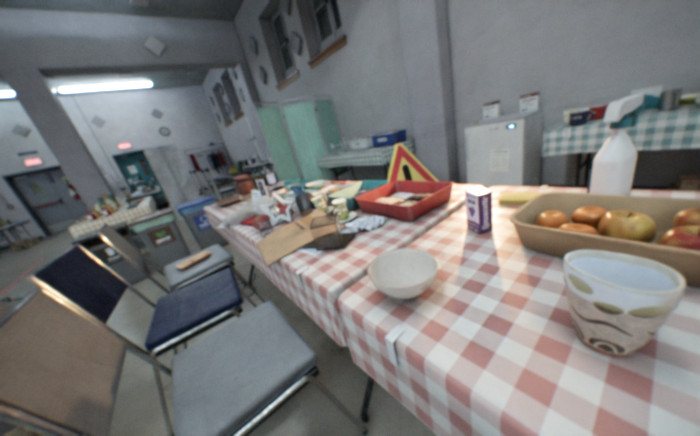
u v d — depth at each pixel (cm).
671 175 181.7
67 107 803.2
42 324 55.1
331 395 75.8
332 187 148.9
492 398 27.1
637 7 165.0
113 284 108.7
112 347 68.4
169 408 117.7
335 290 53.2
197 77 921.0
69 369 52.4
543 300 37.6
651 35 165.1
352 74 377.4
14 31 405.5
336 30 401.7
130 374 144.4
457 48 255.5
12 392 40.6
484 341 33.5
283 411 104.1
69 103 804.7
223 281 128.5
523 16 208.6
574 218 50.7
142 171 960.5
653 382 25.1
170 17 524.0
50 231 834.0
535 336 32.6
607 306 25.4
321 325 64.5
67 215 853.3
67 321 61.8
